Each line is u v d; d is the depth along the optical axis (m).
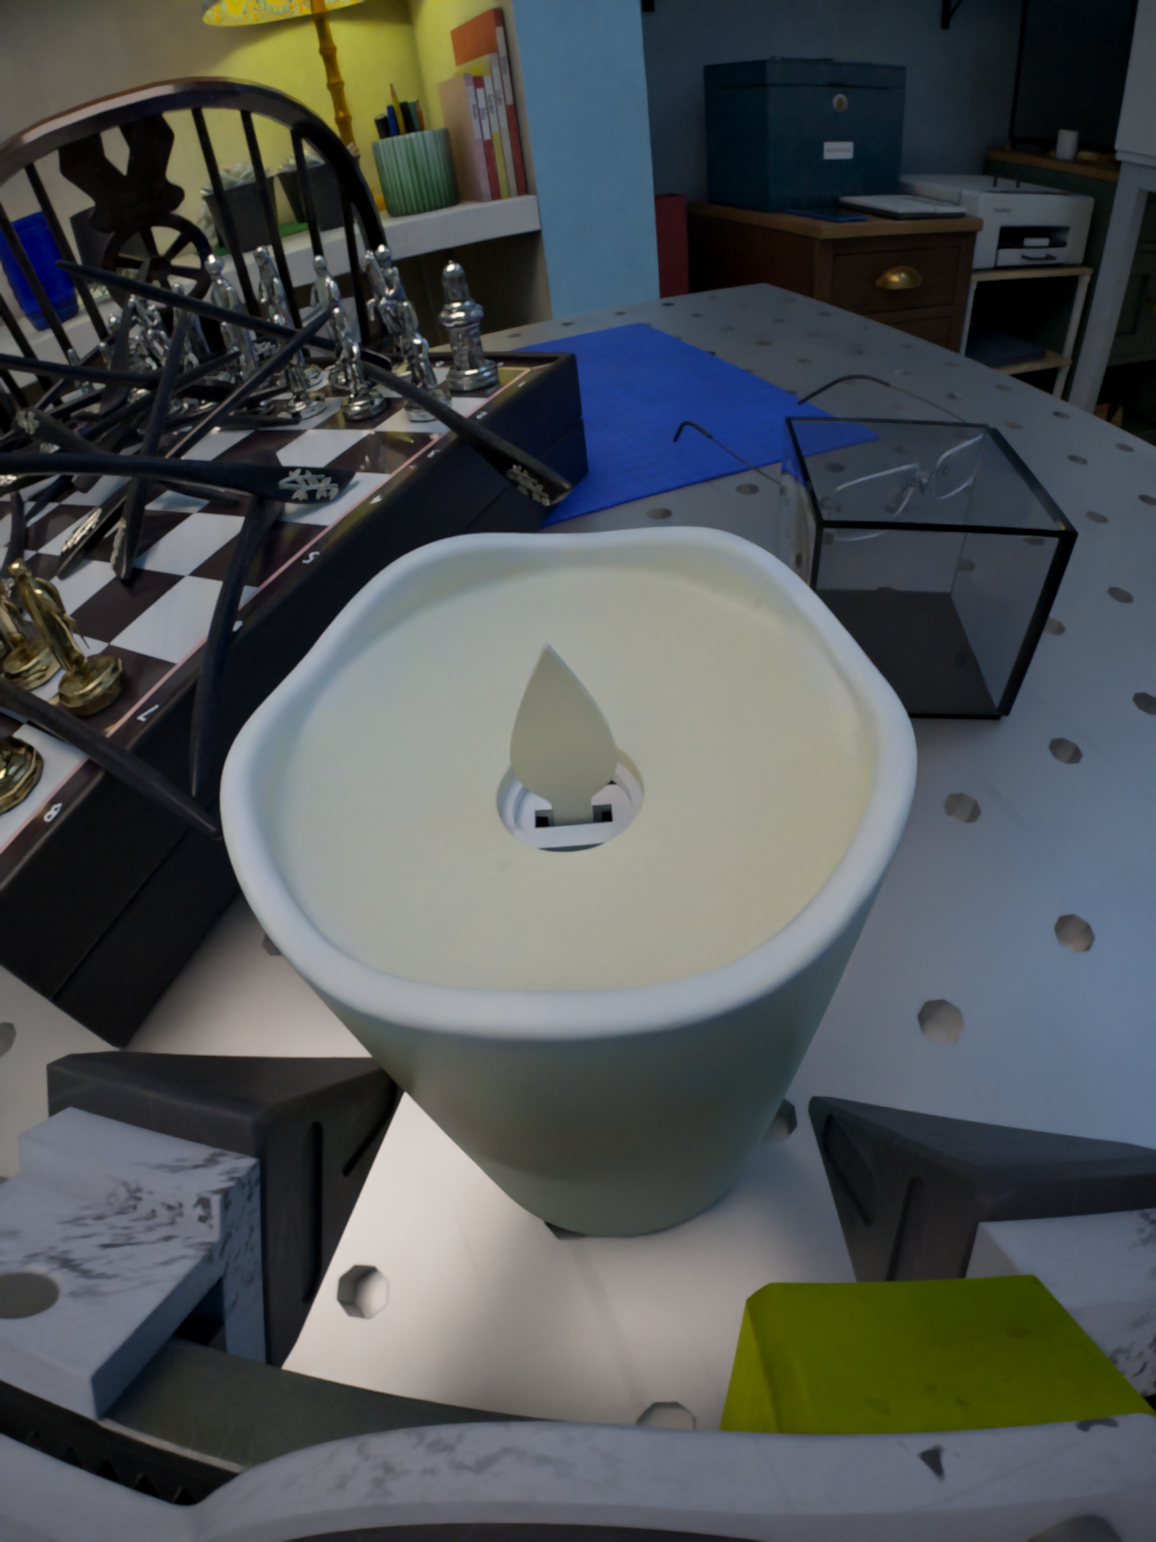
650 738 0.095
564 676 0.077
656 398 0.451
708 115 1.118
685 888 0.077
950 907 0.191
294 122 0.524
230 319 0.275
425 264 1.219
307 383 0.322
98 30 0.753
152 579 0.241
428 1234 0.151
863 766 0.075
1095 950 0.174
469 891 0.081
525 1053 0.055
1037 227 1.275
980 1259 0.054
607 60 0.713
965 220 1.071
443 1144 0.166
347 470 0.260
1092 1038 0.158
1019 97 1.305
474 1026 0.054
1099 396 1.730
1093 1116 0.145
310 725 0.091
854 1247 0.083
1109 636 0.256
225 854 0.214
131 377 0.295
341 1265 0.147
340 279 1.180
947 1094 0.157
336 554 0.226
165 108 0.460
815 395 0.413
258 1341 0.060
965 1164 0.062
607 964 0.070
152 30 0.786
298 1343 0.135
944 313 1.213
